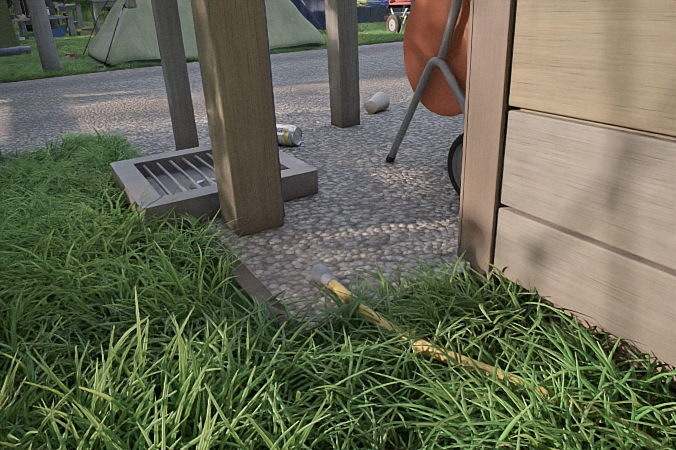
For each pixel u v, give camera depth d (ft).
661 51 1.594
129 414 1.681
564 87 1.926
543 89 2.008
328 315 2.273
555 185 2.075
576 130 1.930
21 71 13.138
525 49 2.033
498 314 2.228
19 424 1.680
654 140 1.687
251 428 1.593
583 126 1.902
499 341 2.041
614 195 1.861
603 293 1.996
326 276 2.602
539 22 1.947
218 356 1.858
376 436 1.699
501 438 1.567
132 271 2.583
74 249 2.927
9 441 1.635
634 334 1.921
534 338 2.055
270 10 16.015
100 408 1.605
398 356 1.981
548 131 2.040
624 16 1.666
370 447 1.620
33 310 2.208
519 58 2.069
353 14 5.518
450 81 3.677
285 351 2.030
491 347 2.106
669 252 1.734
